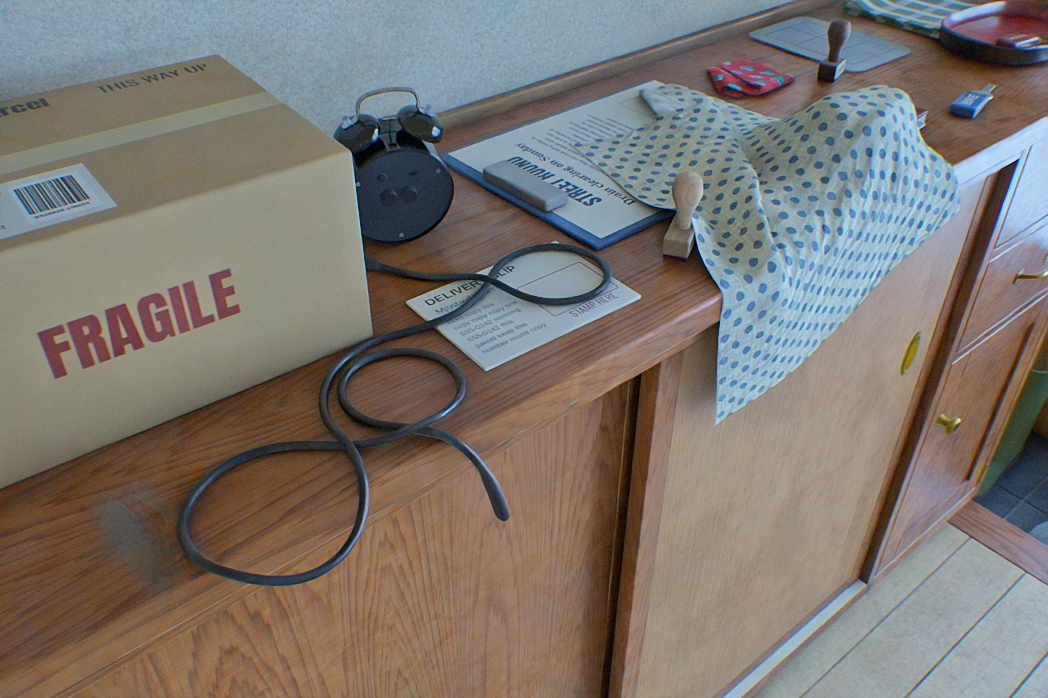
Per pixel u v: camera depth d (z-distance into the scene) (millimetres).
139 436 622
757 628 1340
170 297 587
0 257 512
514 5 1014
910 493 1466
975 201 1105
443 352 697
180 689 658
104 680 606
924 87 1118
